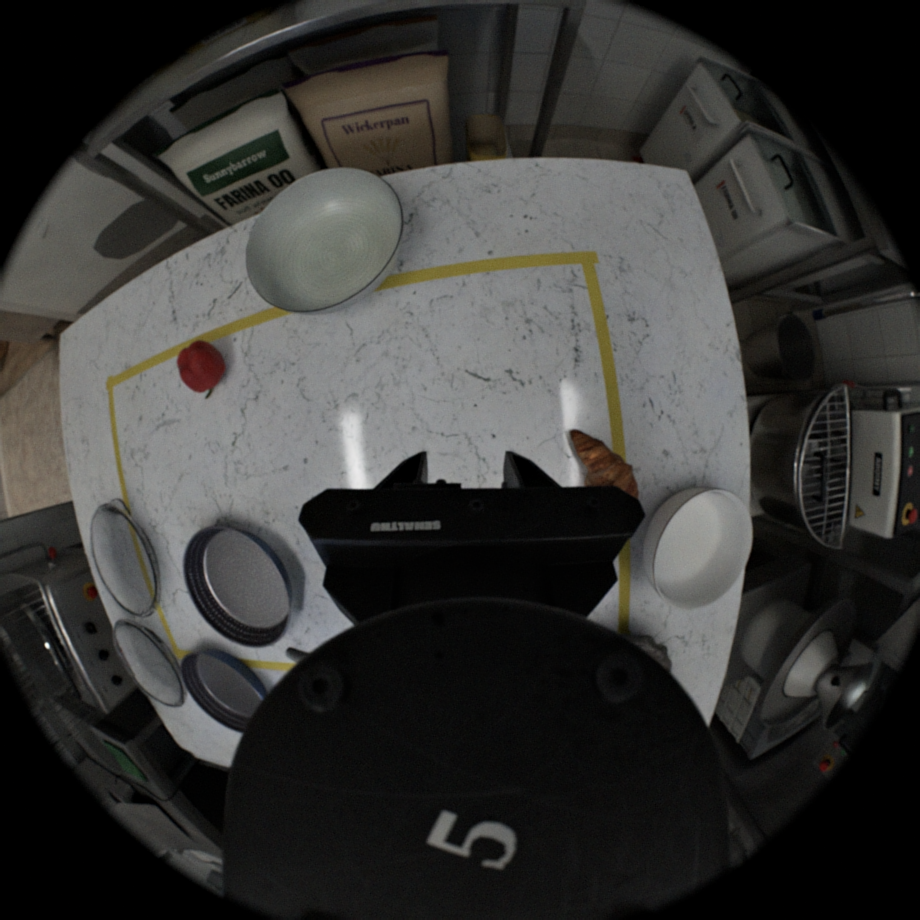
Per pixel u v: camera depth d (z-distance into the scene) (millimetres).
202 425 533
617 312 492
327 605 565
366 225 469
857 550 938
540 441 521
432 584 111
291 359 516
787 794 599
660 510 485
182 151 509
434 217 482
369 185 423
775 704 669
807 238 546
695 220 461
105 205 595
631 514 106
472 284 495
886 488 465
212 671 602
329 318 506
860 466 562
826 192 464
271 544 555
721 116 519
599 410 512
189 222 712
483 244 486
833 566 1097
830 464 627
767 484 827
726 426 507
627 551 538
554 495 113
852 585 944
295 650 118
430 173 470
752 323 1190
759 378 1220
